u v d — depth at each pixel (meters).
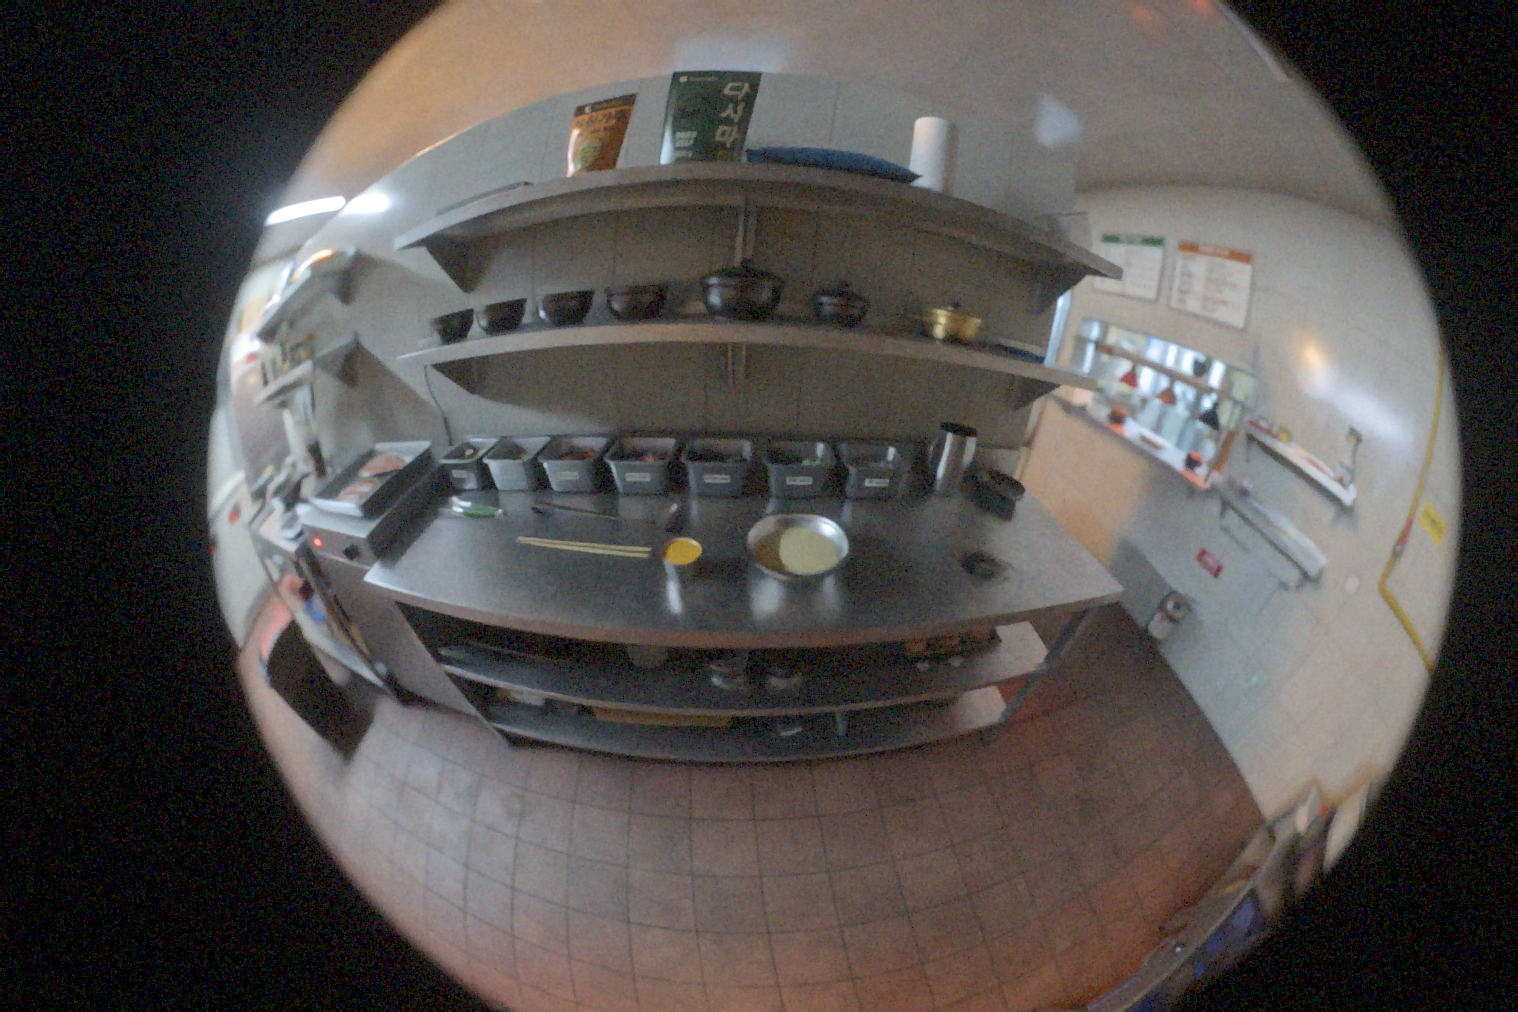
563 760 0.877
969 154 0.731
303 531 0.340
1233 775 0.750
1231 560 1.190
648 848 0.711
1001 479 1.155
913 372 1.034
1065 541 0.924
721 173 0.506
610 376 0.892
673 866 0.680
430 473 0.684
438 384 0.748
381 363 0.625
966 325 0.785
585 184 0.454
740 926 0.546
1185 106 0.481
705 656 0.812
